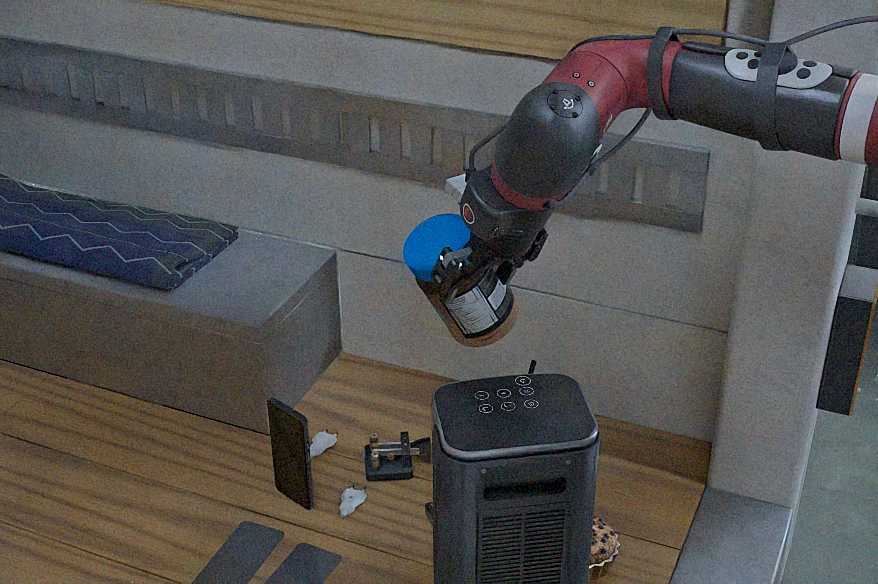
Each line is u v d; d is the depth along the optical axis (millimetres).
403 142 1826
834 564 2409
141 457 1840
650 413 1887
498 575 1363
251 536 1690
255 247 1986
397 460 1807
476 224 1317
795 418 1662
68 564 1644
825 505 2559
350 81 1811
